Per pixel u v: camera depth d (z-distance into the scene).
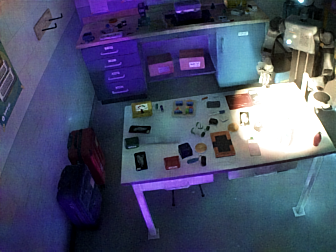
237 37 3.187
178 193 2.655
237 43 3.238
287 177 2.597
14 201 1.632
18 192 1.697
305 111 2.019
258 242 2.195
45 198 2.048
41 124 2.174
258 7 3.285
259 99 2.136
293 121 1.949
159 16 3.404
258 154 1.802
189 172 1.779
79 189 2.176
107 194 2.749
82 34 3.347
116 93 3.607
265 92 2.205
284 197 2.452
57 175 2.332
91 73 3.394
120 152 3.128
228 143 1.897
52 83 2.488
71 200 2.138
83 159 2.489
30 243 1.713
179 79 3.967
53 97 2.476
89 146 2.500
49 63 2.465
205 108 2.189
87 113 3.430
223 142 1.910
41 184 2.024
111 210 2.612
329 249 2.032
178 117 2.157
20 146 1.813
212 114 2.116
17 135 1.794
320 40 2.096
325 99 1.657
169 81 3.964
